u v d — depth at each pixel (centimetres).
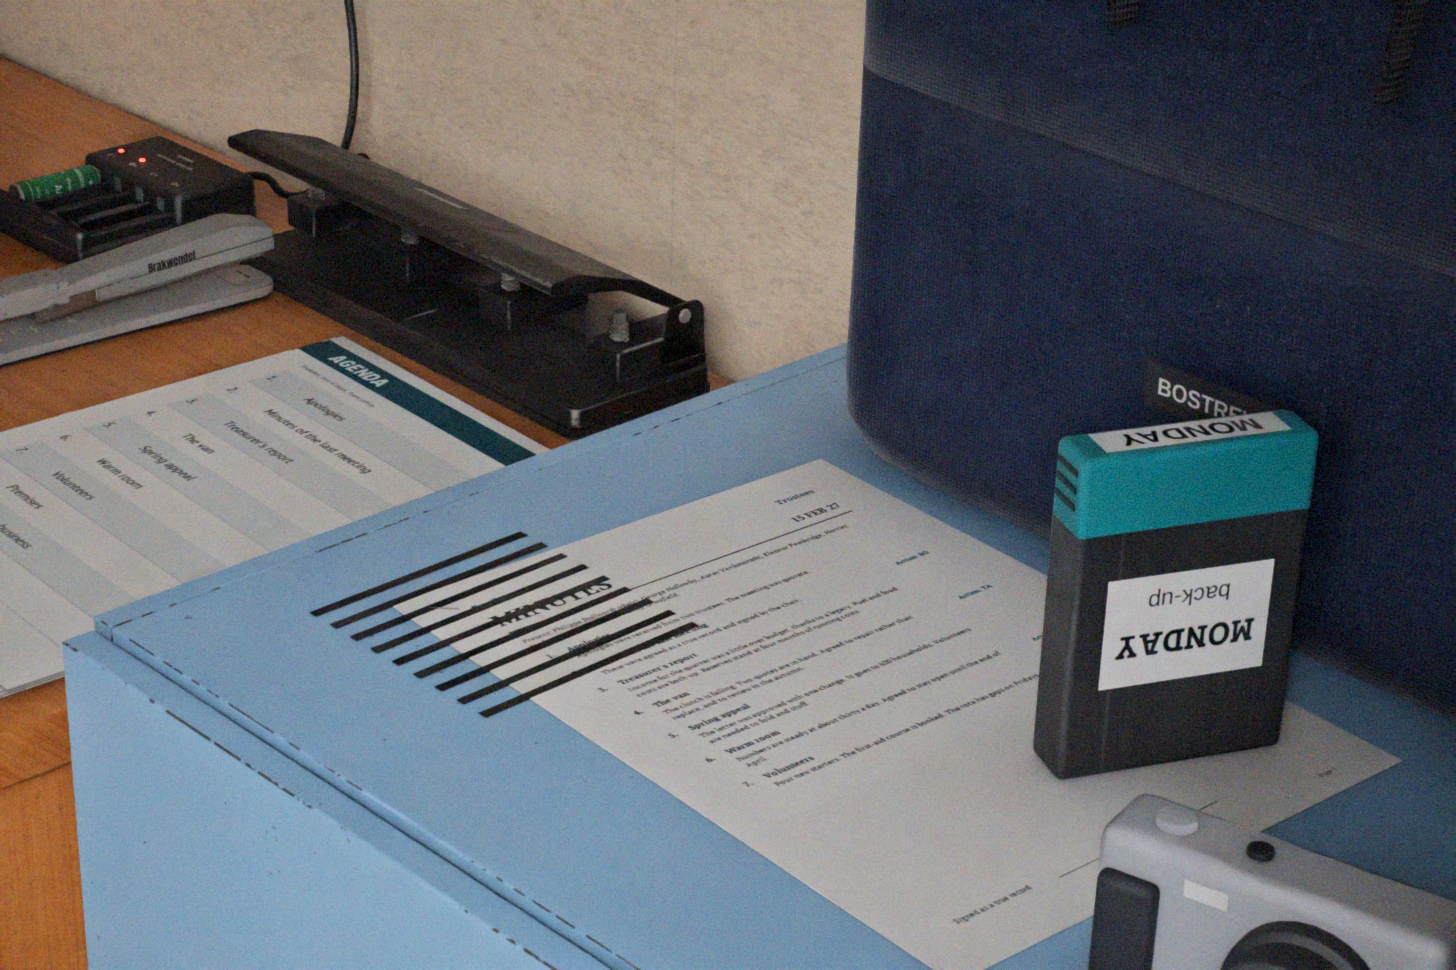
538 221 152.5
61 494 127.6
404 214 139.0
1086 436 94.0
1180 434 94.2
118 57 177.8
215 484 129.0
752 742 99.4
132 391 138.6
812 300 139.0
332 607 107.1
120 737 104.1
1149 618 95.7
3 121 172.8
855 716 101.1
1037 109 106.2
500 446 133.3
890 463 118.3
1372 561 100.8
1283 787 97.7
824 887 91.6
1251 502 95.0
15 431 133.2
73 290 142.3
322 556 110.9
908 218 113.1
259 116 168.5
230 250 147.5
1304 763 99.1
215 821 100.7
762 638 106.0
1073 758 97.2
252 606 107.1
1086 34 103.6
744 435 121.7
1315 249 98.7
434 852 93.9
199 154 159.7
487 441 133.7
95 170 158.1
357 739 98.9
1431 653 99.8
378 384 139.1
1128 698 96.8
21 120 173.0
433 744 98.7
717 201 141.9
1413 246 95.7
